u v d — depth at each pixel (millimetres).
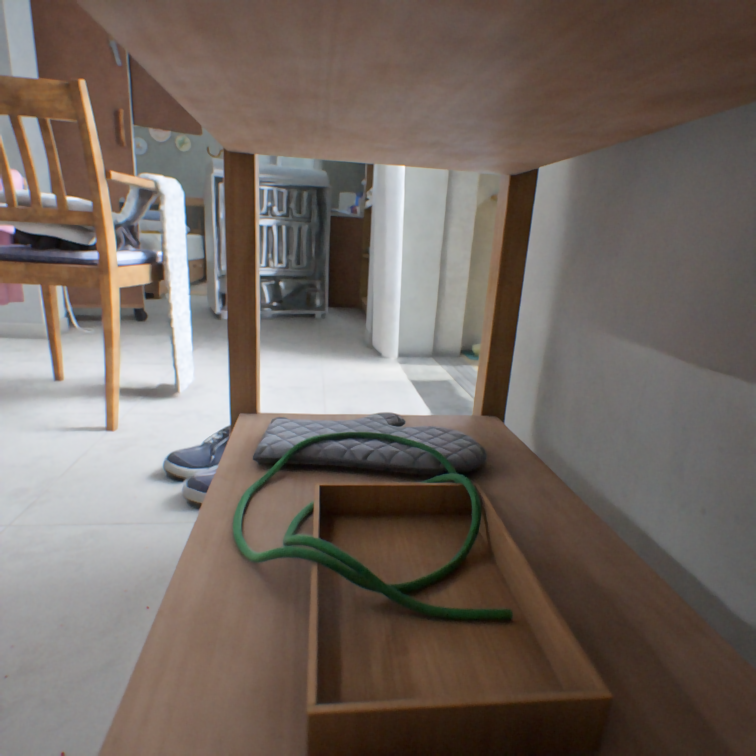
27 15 2156
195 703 298
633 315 620
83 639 668
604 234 686
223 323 3020
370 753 266
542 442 854
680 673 340
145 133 5345
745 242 462
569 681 310
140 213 1475
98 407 1515
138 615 715
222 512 502
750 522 450
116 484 1072
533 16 232
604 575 439
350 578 368
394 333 2240
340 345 2597
